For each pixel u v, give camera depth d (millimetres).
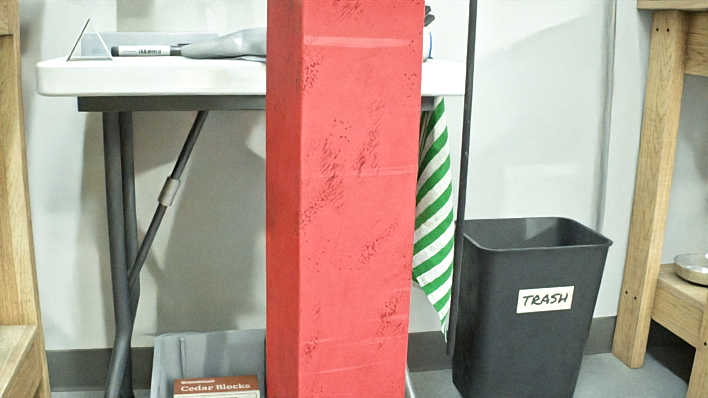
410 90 540
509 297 1337
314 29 500
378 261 565
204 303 1463
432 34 1419
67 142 1328
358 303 567
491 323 1348
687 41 1430
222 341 1326
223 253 1445
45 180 1337
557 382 1427
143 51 1011
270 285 626
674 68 1437
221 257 1446
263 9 1342
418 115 548
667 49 1446
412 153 553
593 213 1597
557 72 1494
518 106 1495
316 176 528
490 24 1438
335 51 510
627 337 1621
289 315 575
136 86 865
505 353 1376
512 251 1300
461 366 1472
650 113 1519
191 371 1324
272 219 604
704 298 1429
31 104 1297
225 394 1265
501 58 1461
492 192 1532
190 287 1449
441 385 1535
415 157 555
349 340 573
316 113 516
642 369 1605
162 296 1441
